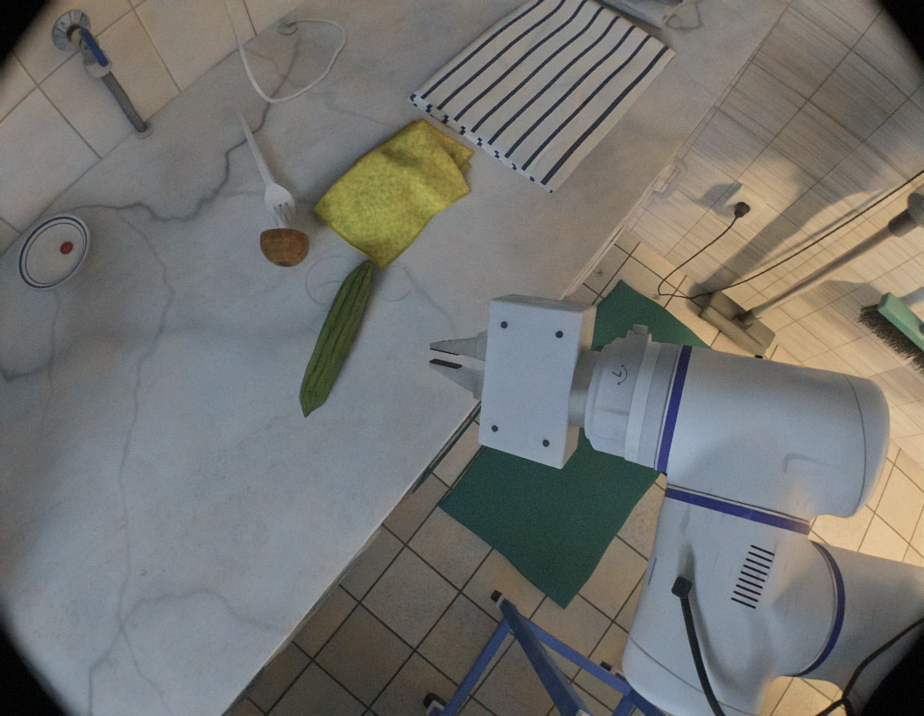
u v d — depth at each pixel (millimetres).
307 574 463
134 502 471
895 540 1374
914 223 833
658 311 1550
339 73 656
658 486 1396
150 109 614
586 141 636
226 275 554
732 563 273
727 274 1480
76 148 556
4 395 494
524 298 408
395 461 501
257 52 663
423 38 686
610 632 1267
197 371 518
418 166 573
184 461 488
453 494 1347
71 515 462
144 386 509
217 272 554
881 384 1344
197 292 545
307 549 470
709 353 333
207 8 581
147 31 534
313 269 562
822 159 989
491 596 1244
